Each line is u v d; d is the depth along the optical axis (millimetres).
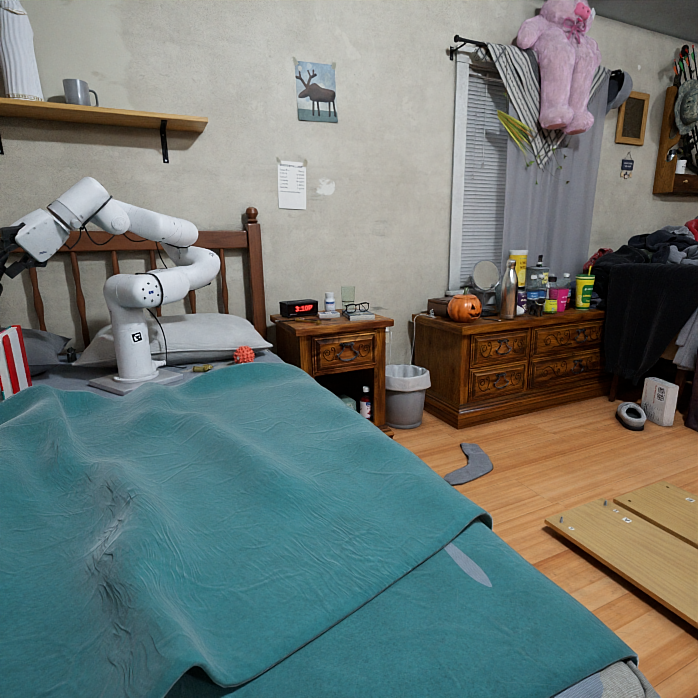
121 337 1282
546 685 412
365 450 857
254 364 1374
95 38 1694
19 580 543
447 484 731
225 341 1561
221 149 1959
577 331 2444
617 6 2579
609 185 3020
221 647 448
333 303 2128
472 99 2476
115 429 988
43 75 1652
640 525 1389
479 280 2541
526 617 491
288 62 2001
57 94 1681
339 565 566
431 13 2236
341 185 2224
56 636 470
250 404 1145
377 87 2198
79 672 428
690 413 2199
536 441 2080
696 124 3268
